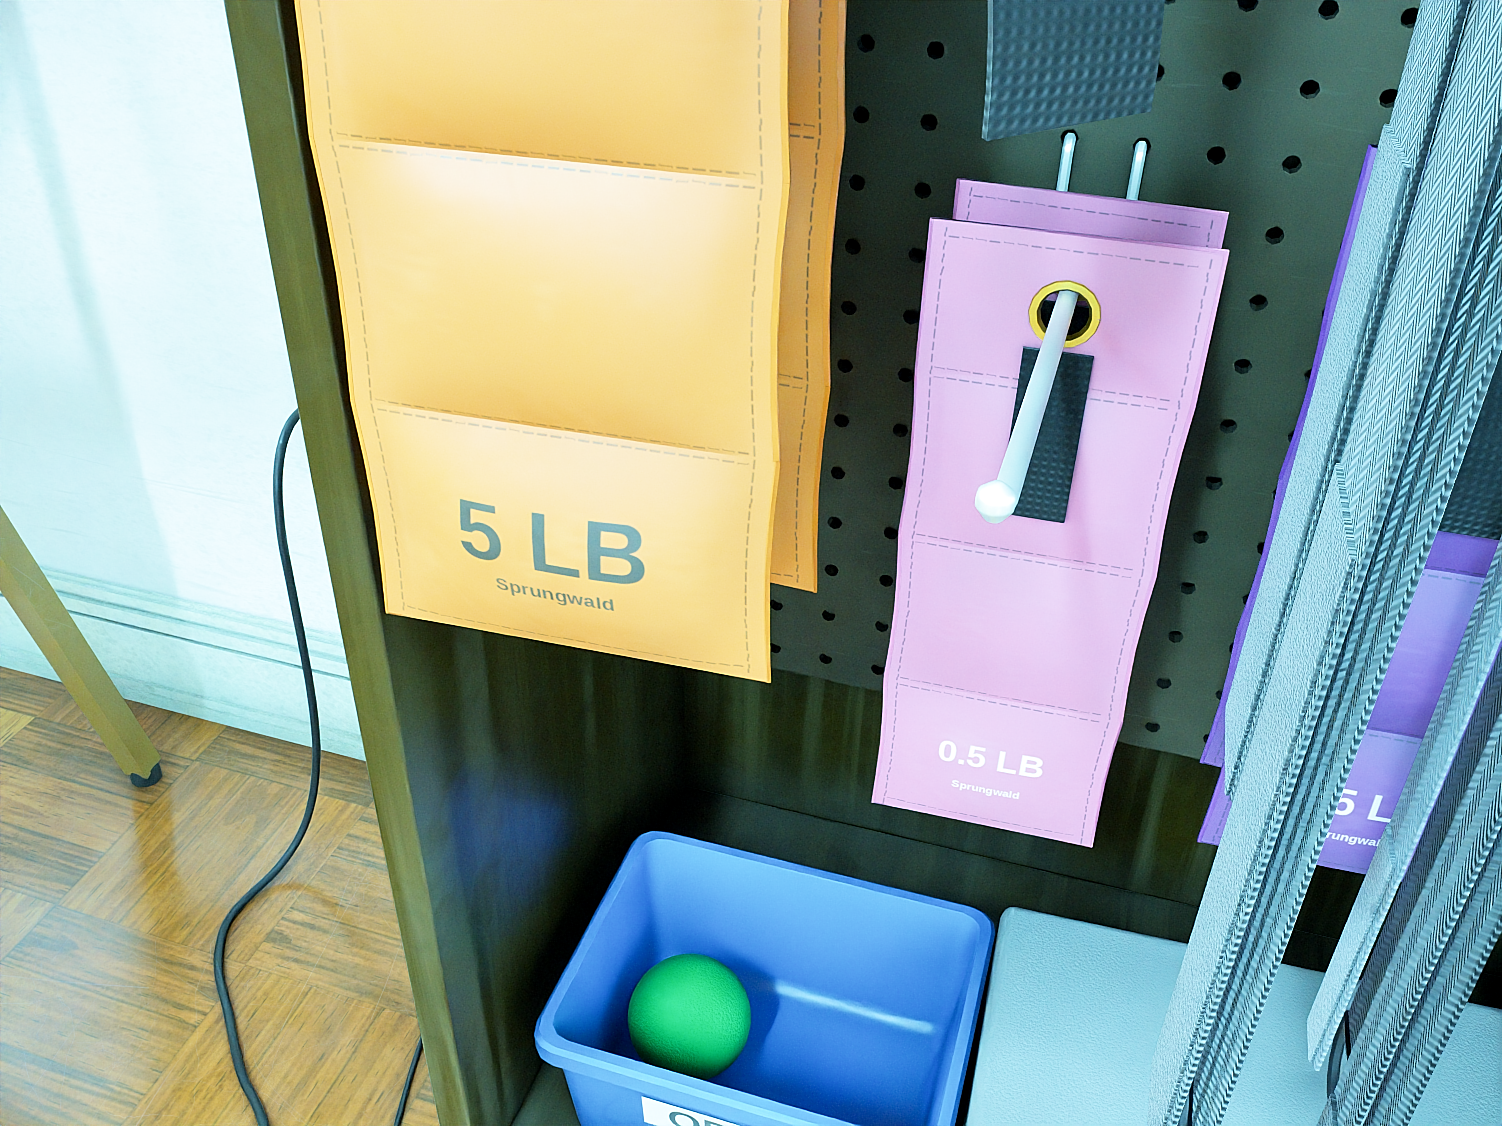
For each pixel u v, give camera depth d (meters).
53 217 0.831
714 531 0.372
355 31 0.316
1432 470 0.255
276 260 0.384
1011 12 0.238
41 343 0.894
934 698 0.495
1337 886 0.765
